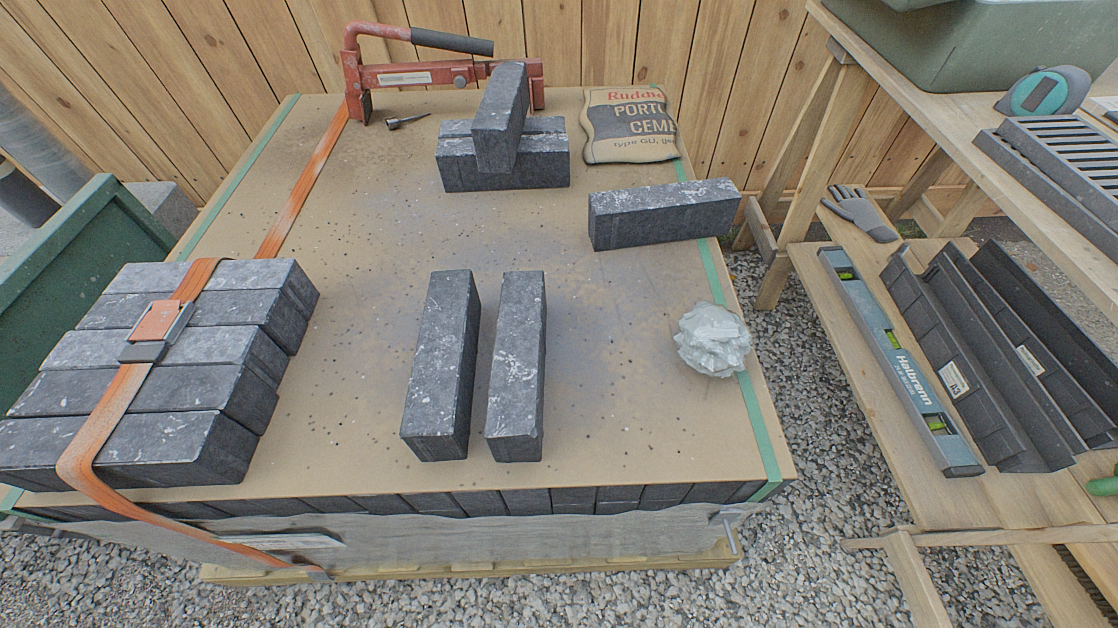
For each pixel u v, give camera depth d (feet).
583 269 2.347
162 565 3.299
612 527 2.223
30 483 1.572
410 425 1.538
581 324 2.125
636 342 2.058
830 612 3.071
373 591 3.178
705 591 3.152
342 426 1.820
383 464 1.722
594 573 3.225
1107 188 1.682
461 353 1.723
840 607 3.087
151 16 3.451
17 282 2.222
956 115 2.247
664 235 2.410
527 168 2.649
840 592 3.140
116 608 3.109
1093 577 2.305
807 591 3.130
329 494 1.656
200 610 3.123
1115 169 1.759
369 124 3.273
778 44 3.762
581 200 2.701
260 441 1.785
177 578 3.245
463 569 2.891
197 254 2.450
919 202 4.539
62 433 1.535
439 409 1.574
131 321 1.833
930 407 2.949
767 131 4.402
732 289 2.249
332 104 3.462
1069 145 1.834
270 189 2.804
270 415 1.837
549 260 2.391
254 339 1.789
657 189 2.332
